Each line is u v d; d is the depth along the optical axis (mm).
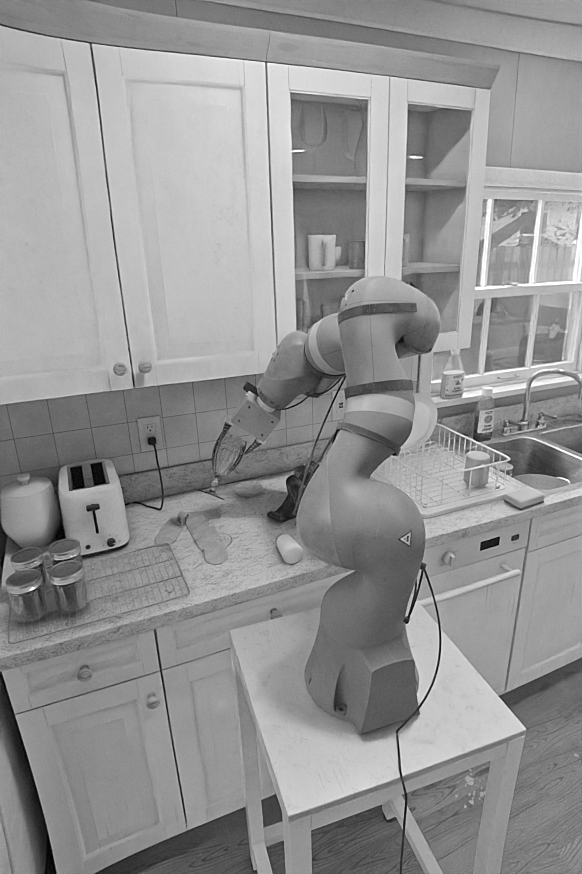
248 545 1546
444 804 1756
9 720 1361
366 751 980
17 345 1259
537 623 1999
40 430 1622
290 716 1055
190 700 1432
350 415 1019
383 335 1009
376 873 1564
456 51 1794
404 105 1464
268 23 1533
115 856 1497
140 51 1173
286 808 881
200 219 1341
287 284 1486
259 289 1458
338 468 989
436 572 1671
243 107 1300
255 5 1497
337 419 2047
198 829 1690
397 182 1528
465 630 1828
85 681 1246
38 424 1615
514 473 2362
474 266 1729
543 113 2015
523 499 1720
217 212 1353
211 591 1351
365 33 1653
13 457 1614
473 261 1721
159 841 1550
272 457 1972
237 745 1557
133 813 1476
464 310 1768
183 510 1748
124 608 1296
